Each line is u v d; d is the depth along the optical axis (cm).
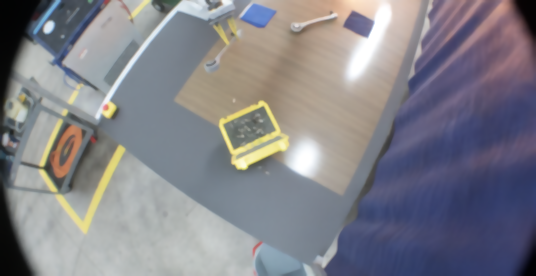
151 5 214.8
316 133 104.9
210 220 171.0
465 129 45.4
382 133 105.1
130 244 165.5
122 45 149.4
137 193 174.4
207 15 117.7
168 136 105.0
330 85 109.5
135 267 161.4
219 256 165.5
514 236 19.2
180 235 168.3
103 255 162.1
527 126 24.8
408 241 46.0
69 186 169.0
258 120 99.3
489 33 42.6
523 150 23.7
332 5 120.1
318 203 99.1
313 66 111.5
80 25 102.5
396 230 56.6
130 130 105.7
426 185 53.0
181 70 111.8
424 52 101.3
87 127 162.3
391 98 108.7
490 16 44.8
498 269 18.3
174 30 117.3
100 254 162.2
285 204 99.1
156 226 169.3
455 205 38.2
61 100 74.9
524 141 24.5
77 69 119.9
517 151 25.3
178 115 106.9
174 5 196.4
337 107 107.3
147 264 162.5
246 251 166.5
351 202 99.1
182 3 122.1
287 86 109.3
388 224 64.9
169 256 164.6
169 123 106.2
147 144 104.2
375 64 112.2
